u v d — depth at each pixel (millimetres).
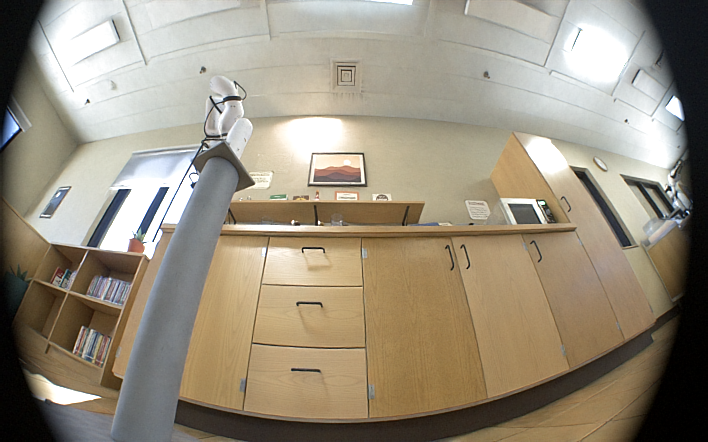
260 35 2242
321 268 1103
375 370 840
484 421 750
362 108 2958
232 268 1083
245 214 1894
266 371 822
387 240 1203
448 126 2978
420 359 860
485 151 2688
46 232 1748
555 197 1444
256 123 2914
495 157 2628
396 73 2614
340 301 1010
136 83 2411
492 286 1041
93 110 2536
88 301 1148
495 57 2338
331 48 2411
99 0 1566
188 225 632
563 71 2305
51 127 2305
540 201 1504
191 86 2586
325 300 1011
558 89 2501
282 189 2207
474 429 737
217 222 723
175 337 478
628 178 2772
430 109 2940
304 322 950
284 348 881
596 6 1610
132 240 1429
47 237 1708
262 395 767
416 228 1208
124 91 2451
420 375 823
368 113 3009
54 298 1290
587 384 749
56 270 1254
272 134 2754
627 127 2685
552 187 1499
